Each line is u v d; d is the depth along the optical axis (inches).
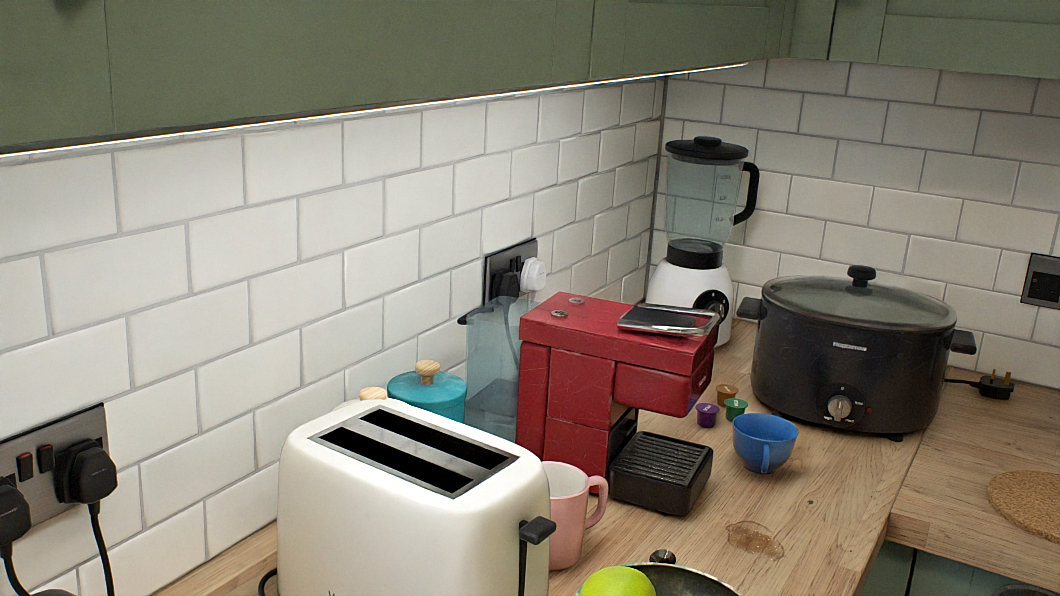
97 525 34.23
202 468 39.60
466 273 54.47
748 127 71.78
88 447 33.53
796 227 71.73
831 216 70.20
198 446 39.15
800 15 55.49
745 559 43.53
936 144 65.37
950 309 57.27
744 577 42.17
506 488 33.62
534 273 58.89
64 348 32.78
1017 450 55.98
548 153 60.03
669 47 40.50
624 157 70.29
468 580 32.41
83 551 35.22
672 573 37.07
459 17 26.94
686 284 67.43
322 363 44.95
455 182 51.63
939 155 65.46
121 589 37.16
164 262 35.79
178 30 18.86
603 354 45.53
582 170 64.69
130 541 37.11
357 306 46.51
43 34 16.47
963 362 68.00
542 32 31.09
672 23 40.25
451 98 30.12
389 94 24.95
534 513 34.56
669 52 40.61
